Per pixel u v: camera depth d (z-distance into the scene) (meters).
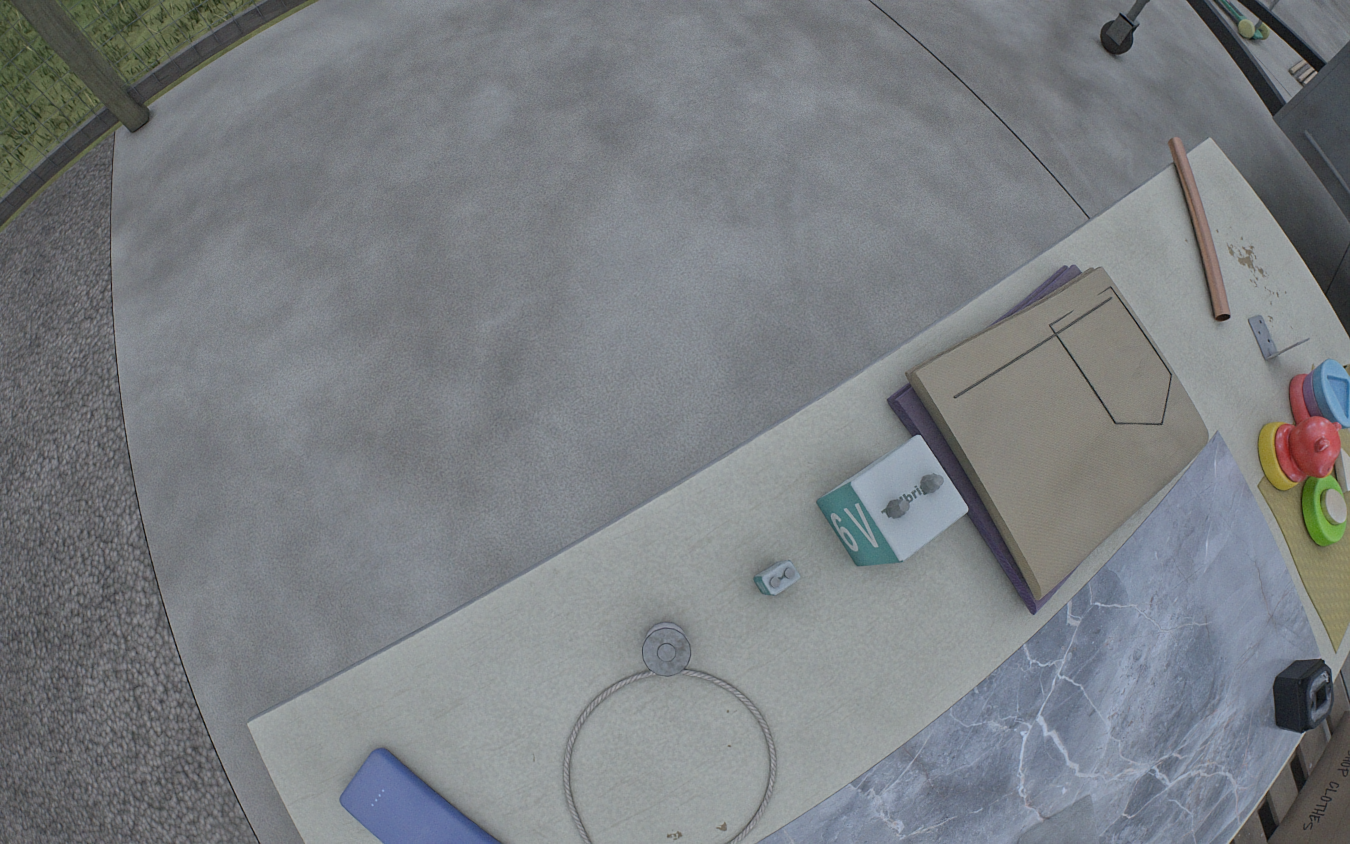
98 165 1.594
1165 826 0.358
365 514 1.204
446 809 0.374
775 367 1.318
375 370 1.312
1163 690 0.404
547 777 0.397
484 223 1.441
